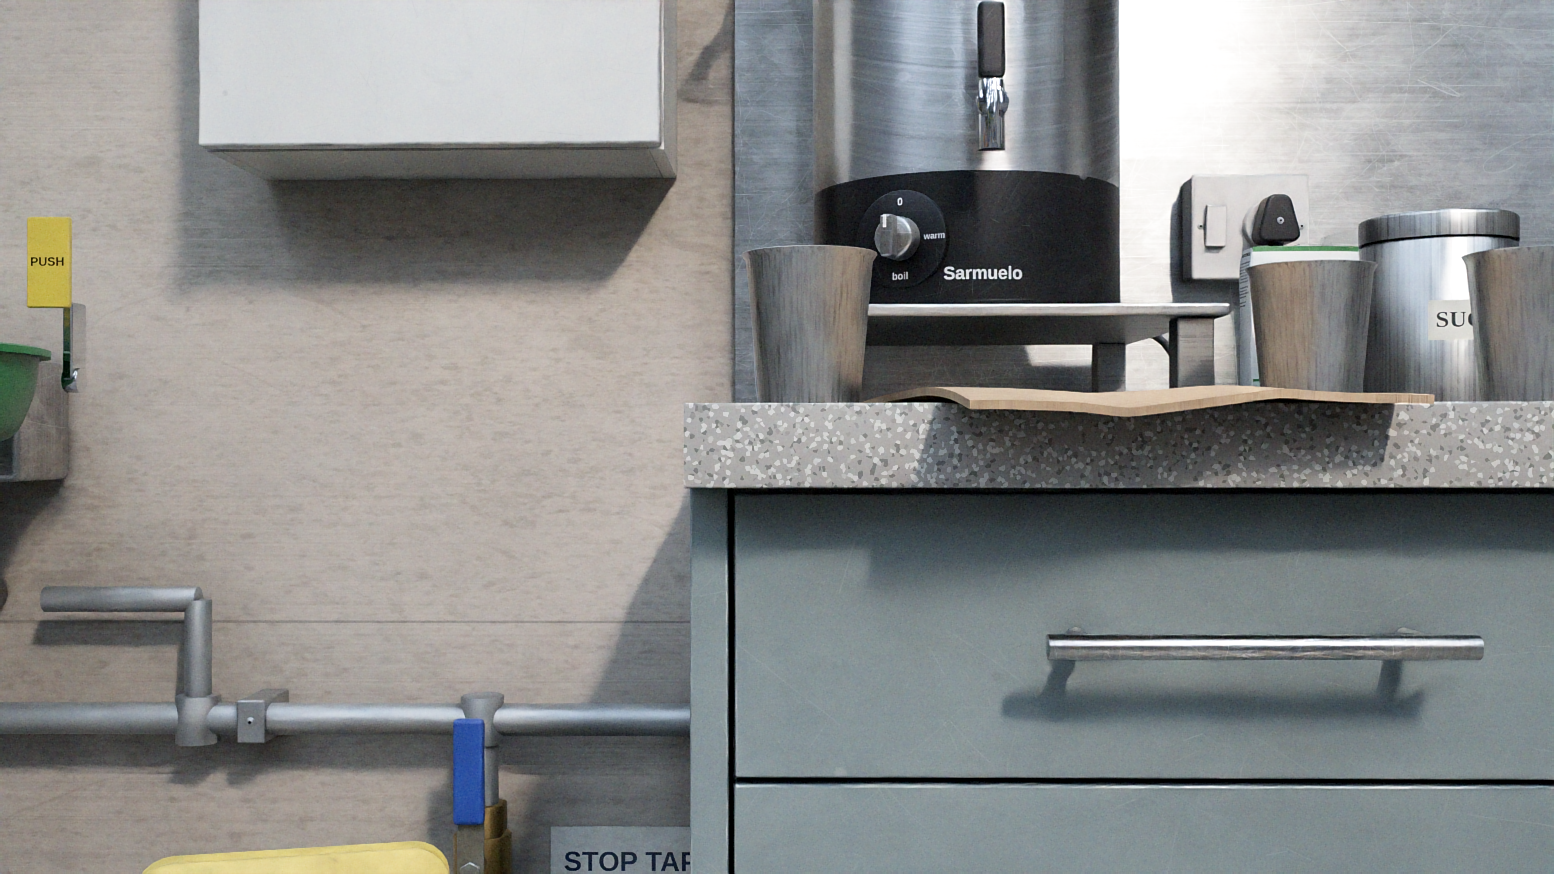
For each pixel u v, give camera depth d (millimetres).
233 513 1323
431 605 1318
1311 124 1297
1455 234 988
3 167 1330
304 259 1323
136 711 1267
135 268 1326
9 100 1330
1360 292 850
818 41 1118
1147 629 747
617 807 1313
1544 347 787
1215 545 746
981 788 748
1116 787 746
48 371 1286
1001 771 747
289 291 1323
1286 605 745
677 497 1315
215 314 1325
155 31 1328
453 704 1269
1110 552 747
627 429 1316
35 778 1324
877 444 710
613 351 1317
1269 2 1299
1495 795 742
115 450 1325
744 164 1307
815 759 749
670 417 1315
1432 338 989
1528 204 1293
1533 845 742
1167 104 1300
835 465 711
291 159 1225
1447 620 743
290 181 1324
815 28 1128
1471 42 1295
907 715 749
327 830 1318
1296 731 745
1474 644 700
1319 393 667
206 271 1325
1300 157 1297
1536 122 1293
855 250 787
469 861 1222
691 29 1318
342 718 1261
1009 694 748
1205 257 1260
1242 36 1299
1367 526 745
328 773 1319
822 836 749
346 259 1323
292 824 1319
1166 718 746
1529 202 1292
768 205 1306
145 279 1326
